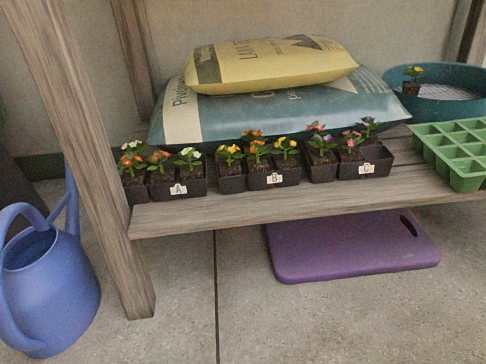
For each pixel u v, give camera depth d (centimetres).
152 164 79.2
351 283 86.9
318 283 87.3
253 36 114.5
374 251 91.0
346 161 75.5
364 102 84.8
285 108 83.7
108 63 114.1
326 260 89.4
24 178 106.8
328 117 84.0
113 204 65.1
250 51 86.6
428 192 73.0
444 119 92.7
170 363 73.4
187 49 114.4
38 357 75.7
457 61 120.9
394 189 74.4
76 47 55.0
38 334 72.4
